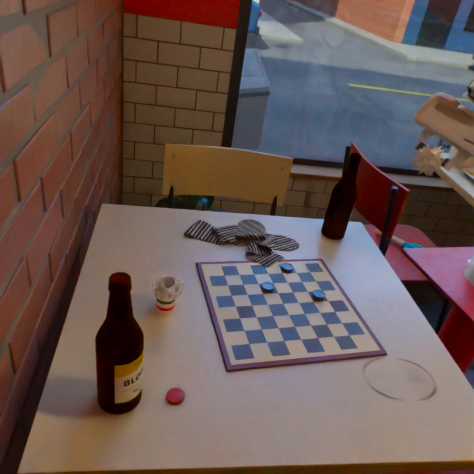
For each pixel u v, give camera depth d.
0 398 0.580
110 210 1.092
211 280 0.906
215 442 0.609
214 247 1.019
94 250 0.942
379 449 0.637
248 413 0.656
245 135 2.942
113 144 1.537
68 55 0.824
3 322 0.577
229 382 0.699
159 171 1.856
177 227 1.070
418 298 2.245
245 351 0.754
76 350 0.708
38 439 0.576
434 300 2.251
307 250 1.068
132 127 1.742
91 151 1.125
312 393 0.704
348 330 0.838
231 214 1.165
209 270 0.934
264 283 0.913
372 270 1.035
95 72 1.093
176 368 0.707
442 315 1.703
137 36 1.569
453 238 2.220
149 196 1.915
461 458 0.644
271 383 0.709
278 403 0.679
